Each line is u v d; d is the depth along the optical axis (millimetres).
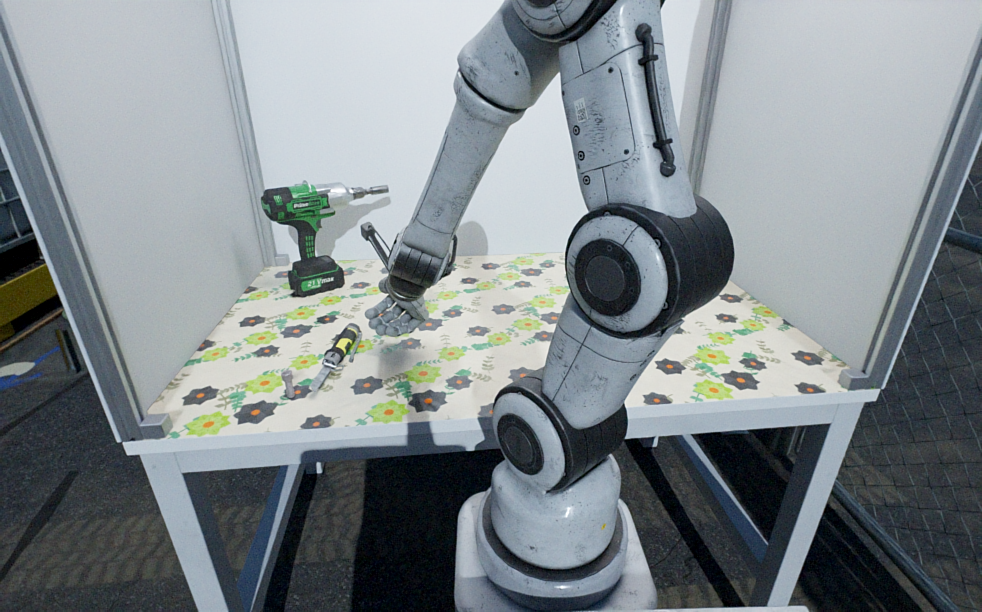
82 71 689
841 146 921
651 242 383
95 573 1346
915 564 1270
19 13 587
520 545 601
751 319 1096
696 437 1844
